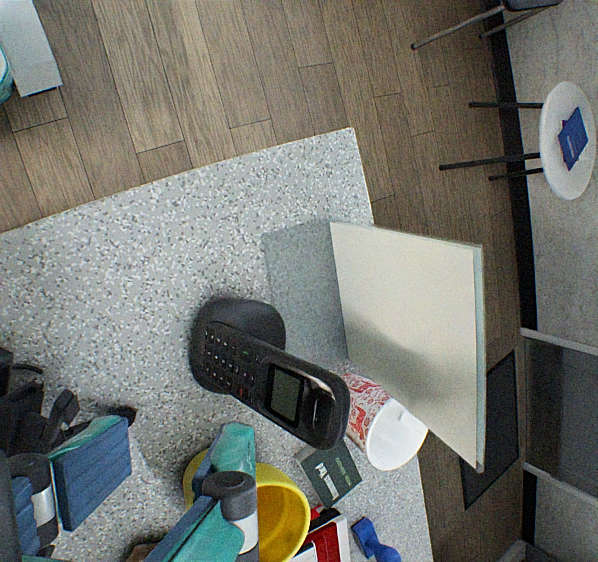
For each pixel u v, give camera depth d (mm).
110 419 149
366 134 1522
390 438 422
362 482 495
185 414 364
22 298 281
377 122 1539
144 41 1079
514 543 2837
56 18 953
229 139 1263
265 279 384
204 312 336
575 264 1868
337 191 408
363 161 1534
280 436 421
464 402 253
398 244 288
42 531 107
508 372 2287
